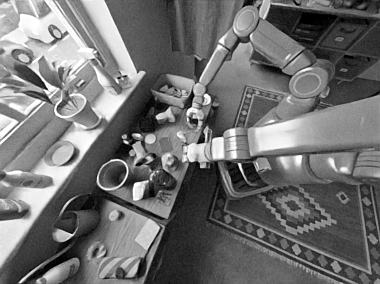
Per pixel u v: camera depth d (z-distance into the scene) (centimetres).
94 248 56.7
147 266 55.3
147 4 68.0
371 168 33.4
